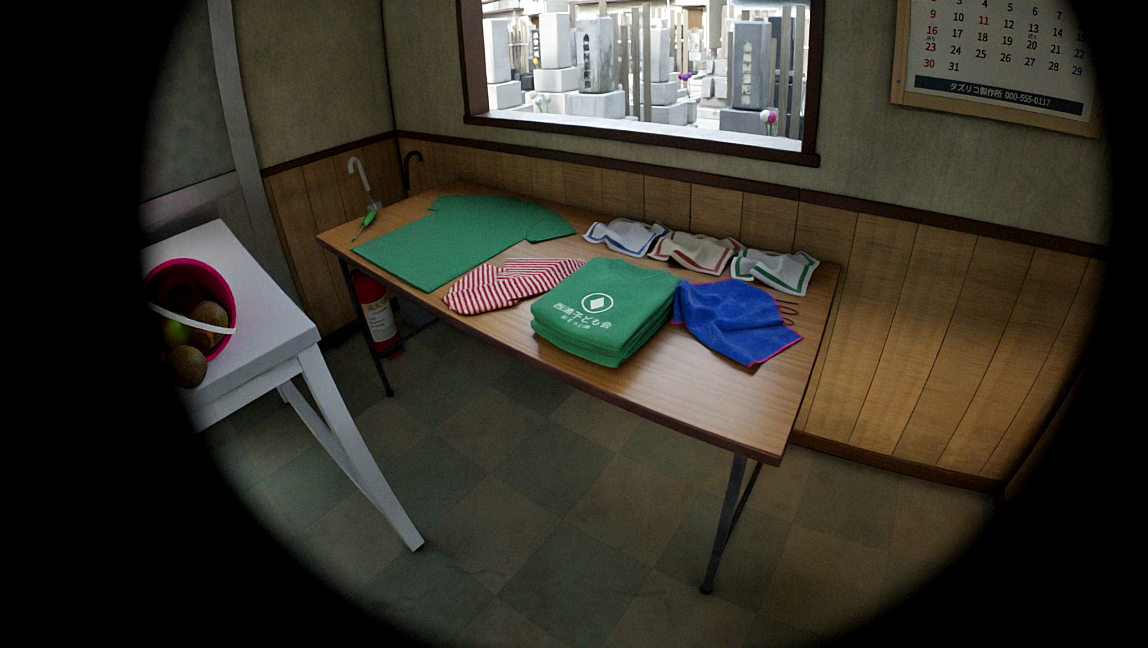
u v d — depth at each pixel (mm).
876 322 1082
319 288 1736
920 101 845
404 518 929
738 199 1191
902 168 938
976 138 823
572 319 827
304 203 1629
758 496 1172
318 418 1156
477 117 1619
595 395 737
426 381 1661
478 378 1697
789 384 711
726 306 932
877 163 968
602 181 1414
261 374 618
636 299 881
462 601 855
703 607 859
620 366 779
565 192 1516
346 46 1666
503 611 843
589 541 1057
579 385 751
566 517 1131
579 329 796
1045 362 839
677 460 1328
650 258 1157
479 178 1736
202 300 602
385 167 1964
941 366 1009
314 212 1676
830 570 907
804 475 1224
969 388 977
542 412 1538
